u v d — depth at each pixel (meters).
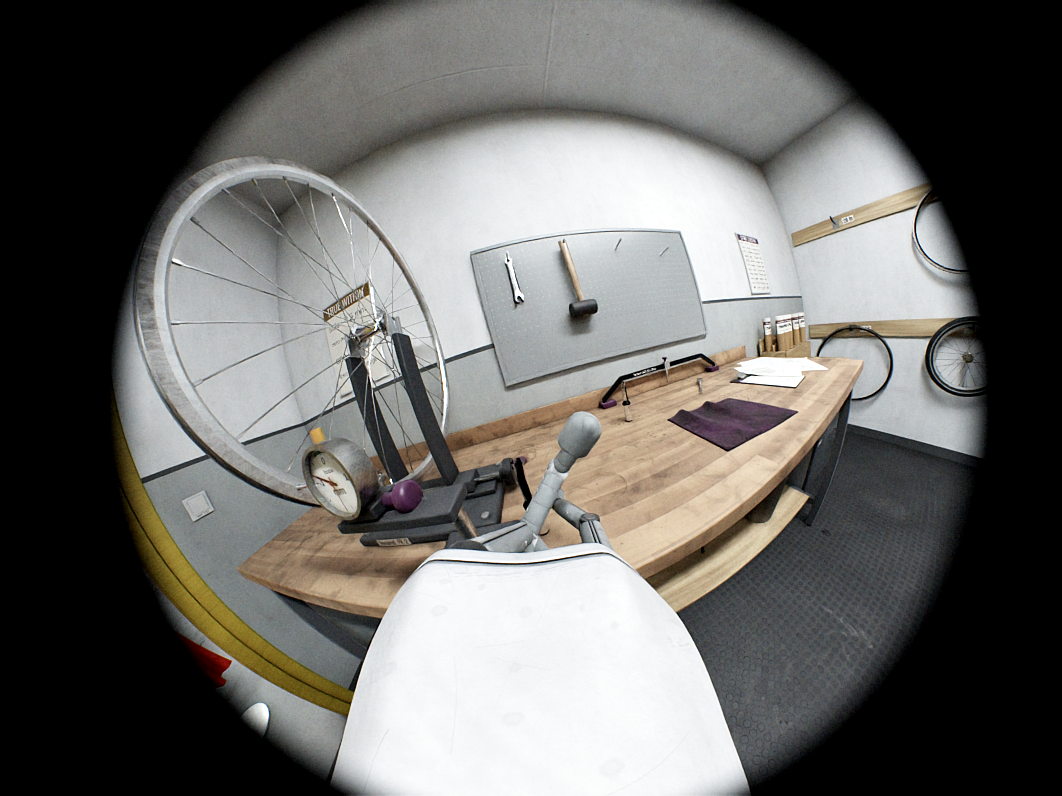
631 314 0.714
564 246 0.594
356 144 0.304
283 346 0.518
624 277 0.682
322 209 0.414
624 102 0.406
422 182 0.498
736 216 0.686
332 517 0.349
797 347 0.682
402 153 0.429
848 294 0.486
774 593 0.342
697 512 0.193
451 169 0.503
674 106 0.371
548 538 0.235
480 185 0.544
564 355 0.712
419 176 0.486
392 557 0.224
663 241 0.668
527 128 0.485
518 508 0.313
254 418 0.352
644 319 0.725
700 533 0.166
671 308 0.730
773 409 0.308
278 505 0.368
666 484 0.263
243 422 0.300
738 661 0.215
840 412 0.346
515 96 0.363
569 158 0.553
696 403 0.505
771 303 0.828
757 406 0.350
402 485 0.112
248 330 0.325
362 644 0.369
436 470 0.561
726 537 0.582
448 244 0.587
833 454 0.379
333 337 0.568
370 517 0.098
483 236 0.600
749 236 0.711
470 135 0.462
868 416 0.497
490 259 0.610
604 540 0.087
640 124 0.511
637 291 0.699
